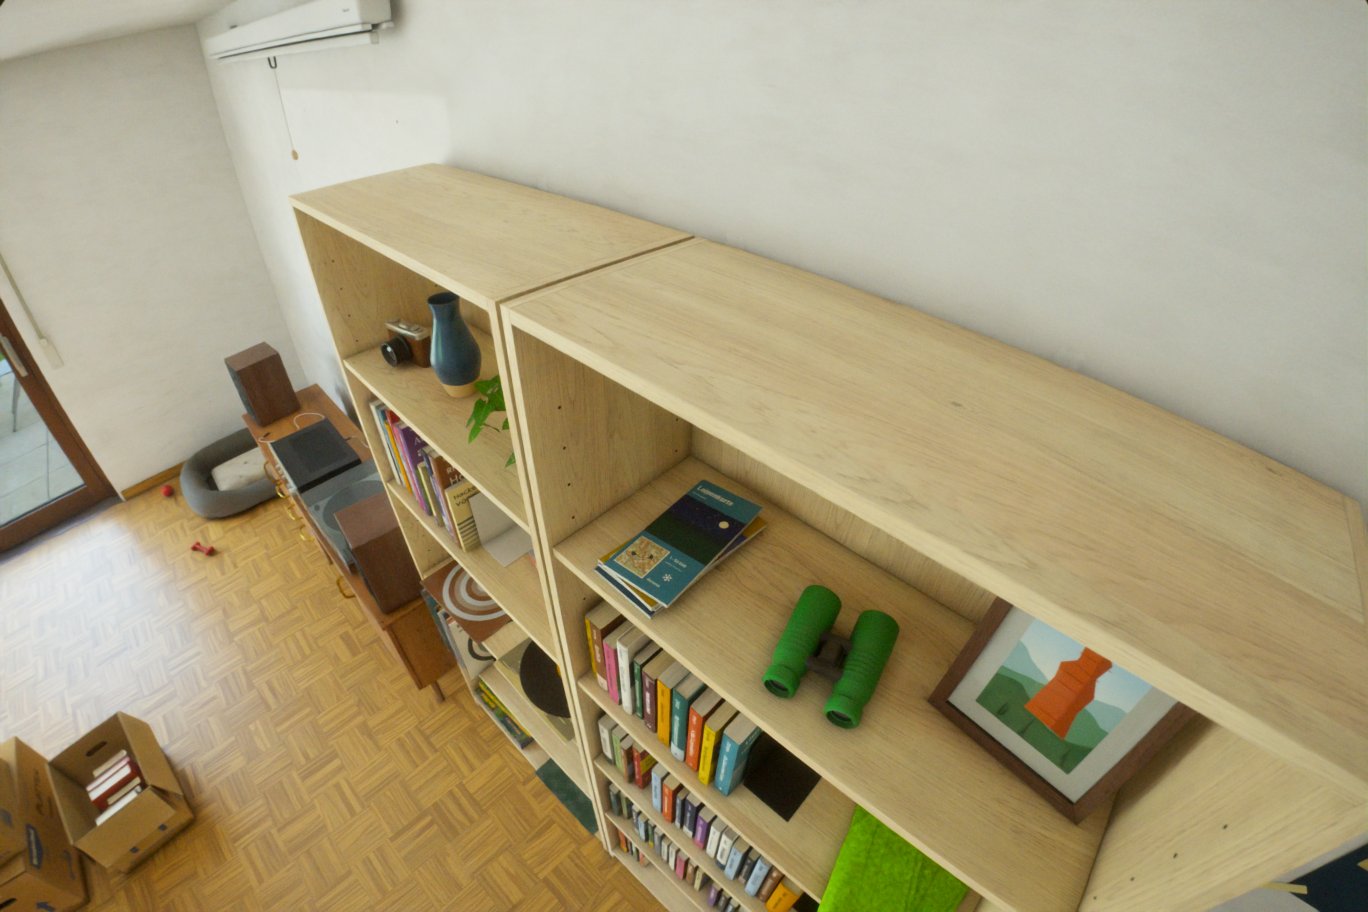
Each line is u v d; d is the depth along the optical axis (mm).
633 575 768
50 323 2380
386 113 1300
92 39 1917
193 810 1779
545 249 746
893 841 823
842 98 590
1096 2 394
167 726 2016
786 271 706
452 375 1082
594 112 846
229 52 1735
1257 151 365
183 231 2725
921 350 555
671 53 706
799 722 638
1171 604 313
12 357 2312
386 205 931
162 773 1682
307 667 2309
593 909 1691
